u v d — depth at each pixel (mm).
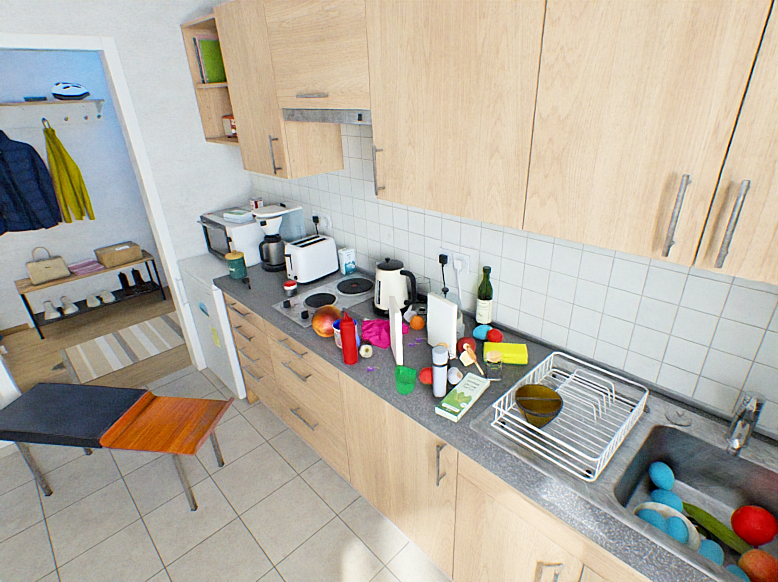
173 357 3235
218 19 1914
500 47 1027
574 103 948
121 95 2275
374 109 1400
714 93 772
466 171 1218
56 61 3352
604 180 957
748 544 1036
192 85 2511
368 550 1831
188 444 1860
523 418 1267
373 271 2247
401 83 1282
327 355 1605
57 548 1894
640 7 807
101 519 2015
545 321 1576
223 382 2854
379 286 1817
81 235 3800
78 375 3063
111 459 2346
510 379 1429
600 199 977
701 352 1228
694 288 1186
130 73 2287
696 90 788
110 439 1895
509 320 1697
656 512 1059
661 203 891
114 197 3890
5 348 3445
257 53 1781
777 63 702
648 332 1318
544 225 1099
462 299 1845
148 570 1790
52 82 3372
